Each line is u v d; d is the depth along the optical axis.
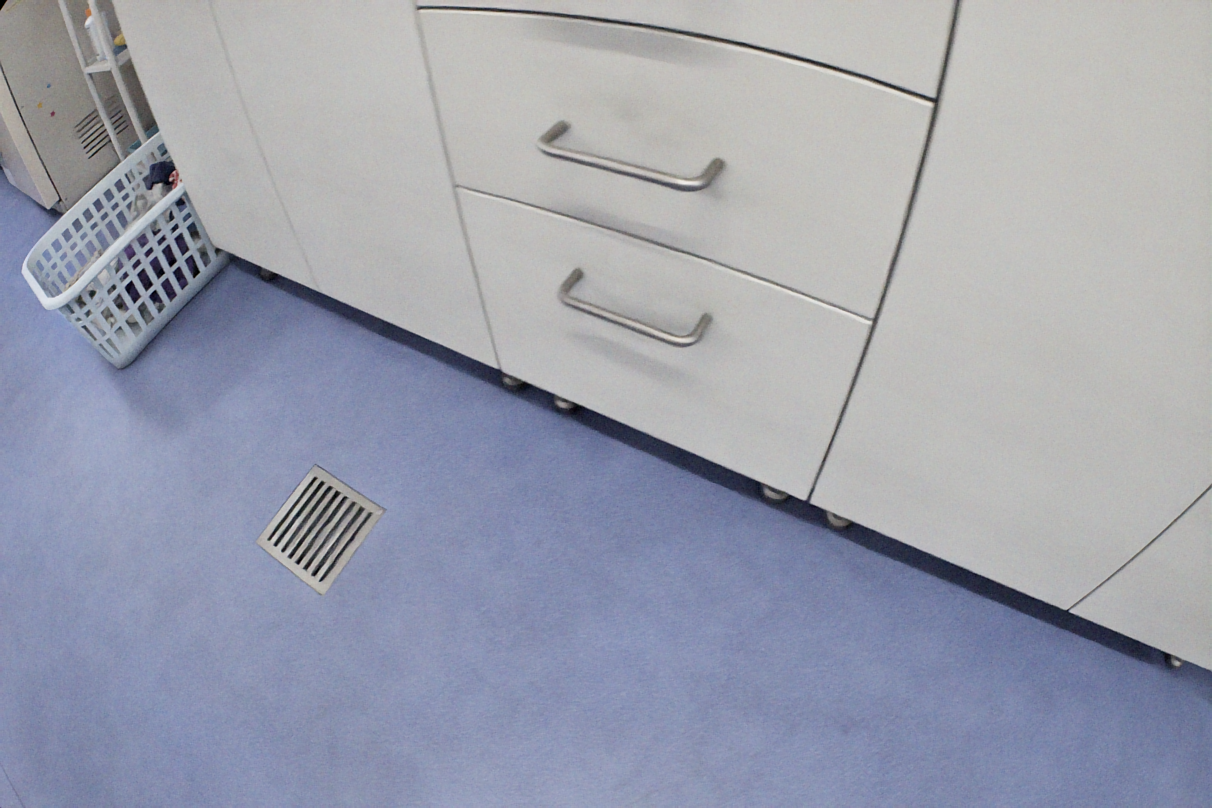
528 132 0.504
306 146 0.665
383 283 0.811
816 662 0.708
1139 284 0.313
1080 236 0.322
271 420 0.950
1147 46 0.209
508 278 0.669
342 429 0.933
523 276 0.654
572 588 0.781
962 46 0.284
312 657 0.728
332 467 0.894
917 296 0.434
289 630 0.748
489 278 0.686
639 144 0.462
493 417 0.934
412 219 0.674
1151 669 0.624
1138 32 0.207
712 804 0.618
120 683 0.681
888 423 0.544
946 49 0.307
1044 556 0.549
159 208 0.938
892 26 0.299
